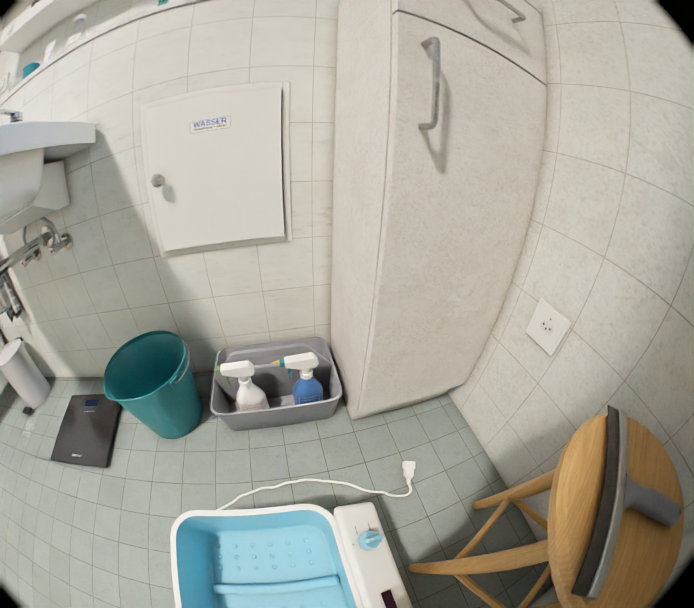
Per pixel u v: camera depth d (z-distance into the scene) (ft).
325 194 1.983
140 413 1.494
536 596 0.511
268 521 1.186
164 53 0.948
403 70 0.724
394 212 1.082
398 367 1.701
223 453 1.850
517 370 1.558
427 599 0.812
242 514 1.067
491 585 0.774
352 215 1.550
